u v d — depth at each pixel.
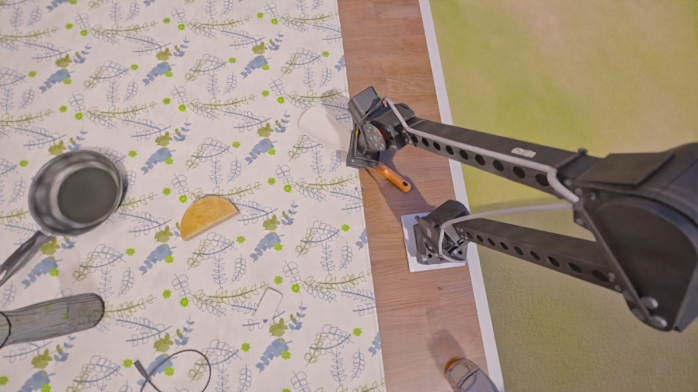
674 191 0.200
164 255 0.725
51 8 0.839
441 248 0.592
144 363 0.677
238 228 0.746
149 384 0.669
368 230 0.763
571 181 0.273
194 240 0.735
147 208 0.745
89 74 0.806
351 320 0.718
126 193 0.749
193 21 0.853
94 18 0.839
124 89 0.803
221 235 0.741
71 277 0.704
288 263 0.736
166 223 0.740
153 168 0.765
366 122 0.569
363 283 0.736
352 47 0.864
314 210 0.765
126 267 0.715
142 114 0.792
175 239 0.733
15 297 0.690
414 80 0.854
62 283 0.701
